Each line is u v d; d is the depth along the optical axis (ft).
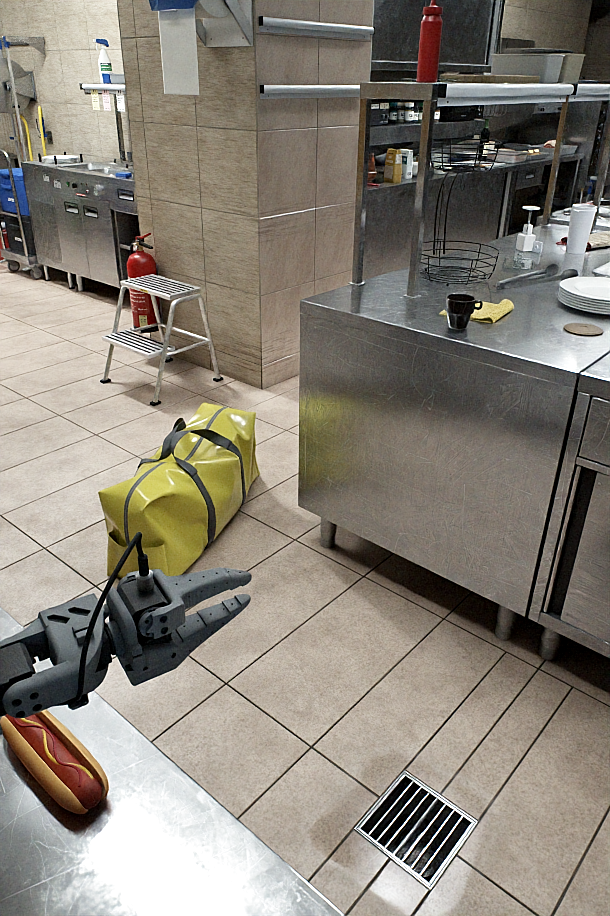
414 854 5.518
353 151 11.816
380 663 6.478
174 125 11.173
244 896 1.841
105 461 9.788
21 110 19.095
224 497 7.944
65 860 1.919
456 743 5.709
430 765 5.523
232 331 12.052
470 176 15.553
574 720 5.928
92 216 15.518
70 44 17.398
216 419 8.512
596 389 5.122
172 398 11.718
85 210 15.668
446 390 6.005
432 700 6.100
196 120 10.824
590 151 19.734
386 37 13.339
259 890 1.855
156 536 7.107
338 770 5.473
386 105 14.545
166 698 6.084
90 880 1.872
